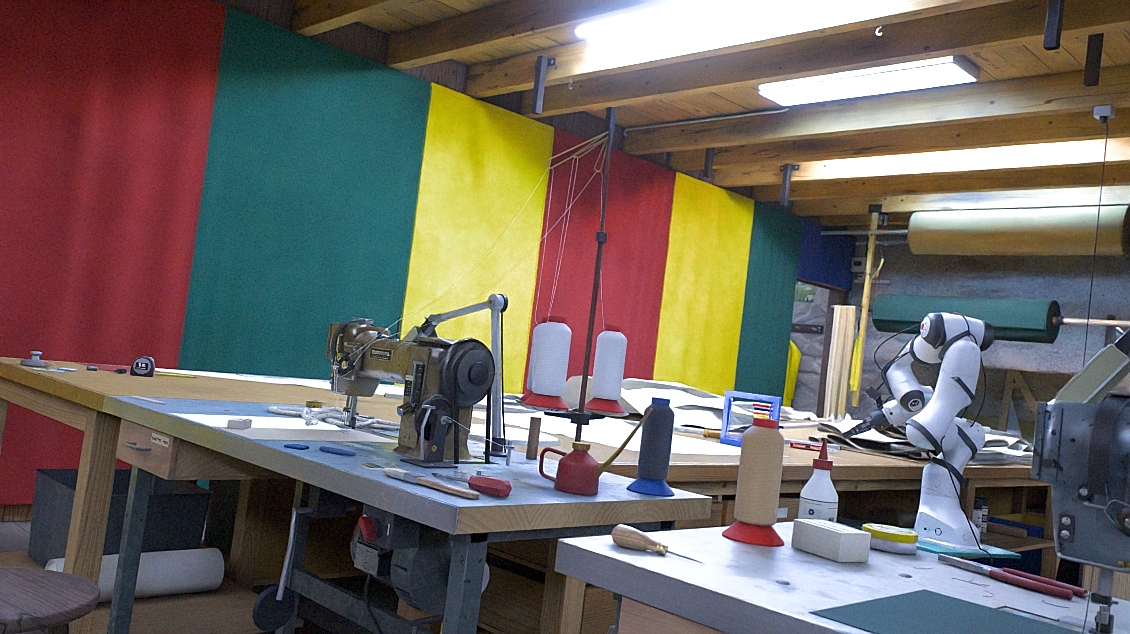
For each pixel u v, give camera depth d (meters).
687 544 1.282
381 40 5.587
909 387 3.267
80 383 2.642
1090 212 6.862
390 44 5.591
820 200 8.655
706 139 6.568
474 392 1.884
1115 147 5.800
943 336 2.923
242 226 4.967
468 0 4.912
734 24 4.555
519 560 2.380
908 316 7.857
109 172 4.488
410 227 5.714
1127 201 6.878
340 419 2.422
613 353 1.935
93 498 2.471
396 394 3.552
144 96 4.575
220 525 3.664
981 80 5.208
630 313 7.206
